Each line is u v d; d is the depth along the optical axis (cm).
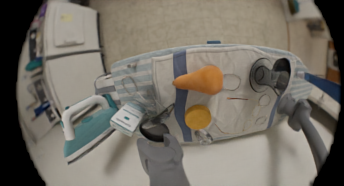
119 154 35.2
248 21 74.3
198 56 20.9
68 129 11.4
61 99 41.6
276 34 70.5
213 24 84.0
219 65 21.2
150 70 23.3
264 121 27.0
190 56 21.0
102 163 27.8
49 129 36.1
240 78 21.6
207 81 16.7
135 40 97.6
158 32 92.9
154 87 25.0
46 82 28.0
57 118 49.1
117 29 91.1
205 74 16.9
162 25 89.2
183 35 92.8
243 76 21.6
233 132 30.0
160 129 31.3
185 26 88.3
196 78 18.2
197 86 18.5
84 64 71.6
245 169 21.5
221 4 71.3
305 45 53.6
